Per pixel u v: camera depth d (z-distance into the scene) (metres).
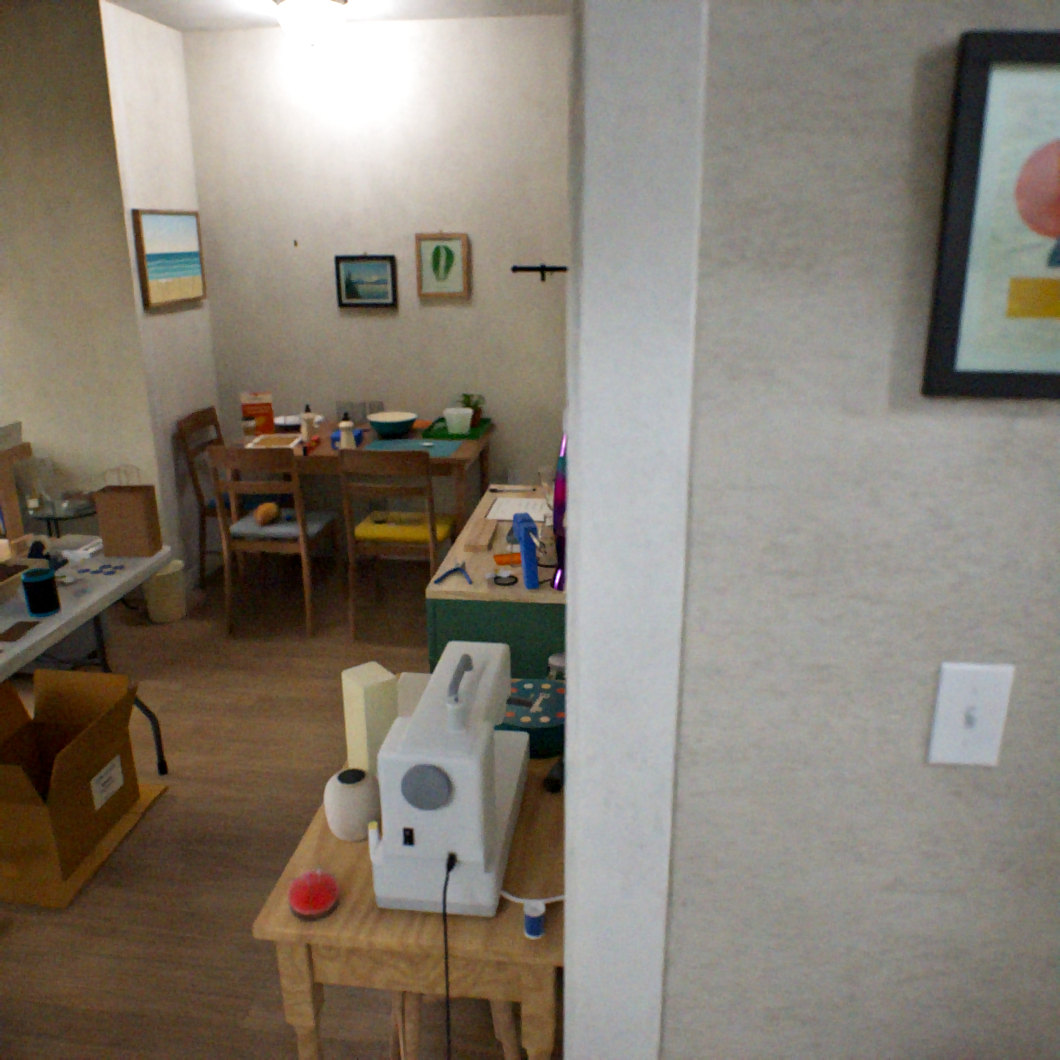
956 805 0.962
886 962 1.034
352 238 4.438
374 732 1.565
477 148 4.242
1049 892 0.982
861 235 0.801
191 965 2.180
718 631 0.933
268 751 3.102
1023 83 0.735
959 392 0.813
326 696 3.472
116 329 4.002
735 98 0.779
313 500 4.887
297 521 4.058
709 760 0.980
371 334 4.573
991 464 0.849
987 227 0.774
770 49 0.764
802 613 0.916
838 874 1.005
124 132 3.809
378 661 3.754
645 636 0.929
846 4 0.747
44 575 2.319
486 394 4.598
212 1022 2.017
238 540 3.939
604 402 0.860
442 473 3.996
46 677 2.781
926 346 0.817
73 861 2.481
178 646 3.896
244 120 4.324
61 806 2.425
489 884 1.273
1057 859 0.968
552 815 1.534
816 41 0.758
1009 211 0.768
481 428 4.475
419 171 4.304
